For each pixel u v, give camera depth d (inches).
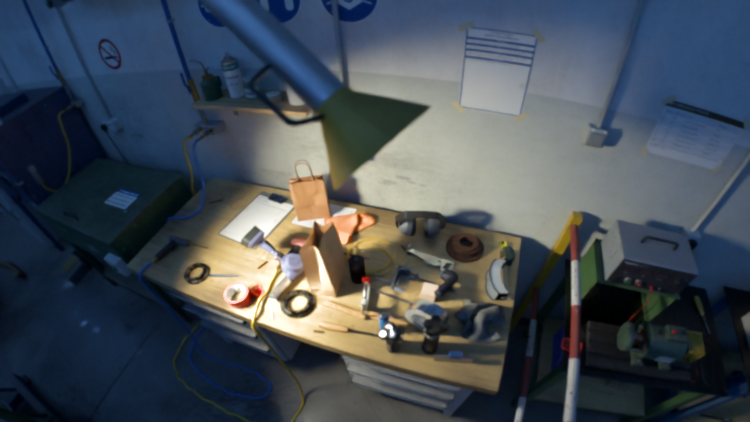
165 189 64.36
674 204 40.87
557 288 59.48
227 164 68.20
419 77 41.81
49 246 98.65
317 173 61.56
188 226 59.52
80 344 74.39
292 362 73.30
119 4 44.63
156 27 46.78
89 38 52.29
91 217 59.25
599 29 29.63
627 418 55.26
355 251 54.00
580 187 45.35
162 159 75.18
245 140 61.06
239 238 56.71
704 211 39.39
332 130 25.21
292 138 57.02
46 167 65.86
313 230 45.01
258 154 62.82
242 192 65.84
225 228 58.56
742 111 28.06
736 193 35.19
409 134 49.06
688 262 36.39
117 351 73.75
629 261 37.80
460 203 55.76
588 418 59.41
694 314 44.91
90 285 89.05
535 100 38.70
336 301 47.52
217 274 51.01
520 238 54.48
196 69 51.54
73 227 57.33
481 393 66.32
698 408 42.68
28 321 78.39
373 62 42.17
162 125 65.58
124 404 63.81
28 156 60.60
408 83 42.96
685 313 45.32
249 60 47.40
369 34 39.31
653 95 32.16
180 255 54.45
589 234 50.88
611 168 41.27
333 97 25.16
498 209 53.92
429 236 54.33
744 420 44.04
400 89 44.01
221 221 60.10
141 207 60.55
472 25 34.50
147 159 77.56
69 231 61.77
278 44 24.05
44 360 69.78
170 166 76.21
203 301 48.23
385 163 54.71
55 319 79.61
